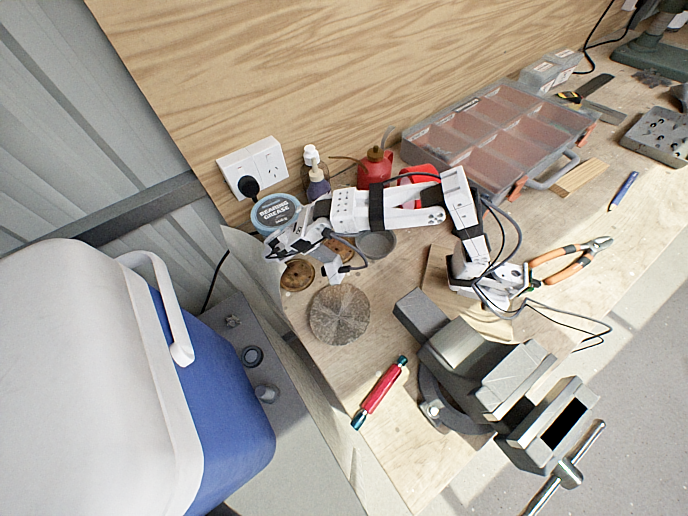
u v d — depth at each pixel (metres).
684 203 0.555
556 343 0.420
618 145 0.667
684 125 0.685
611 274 0.478
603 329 1.282
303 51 0.422
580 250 0.509
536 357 0.278
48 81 0.322
